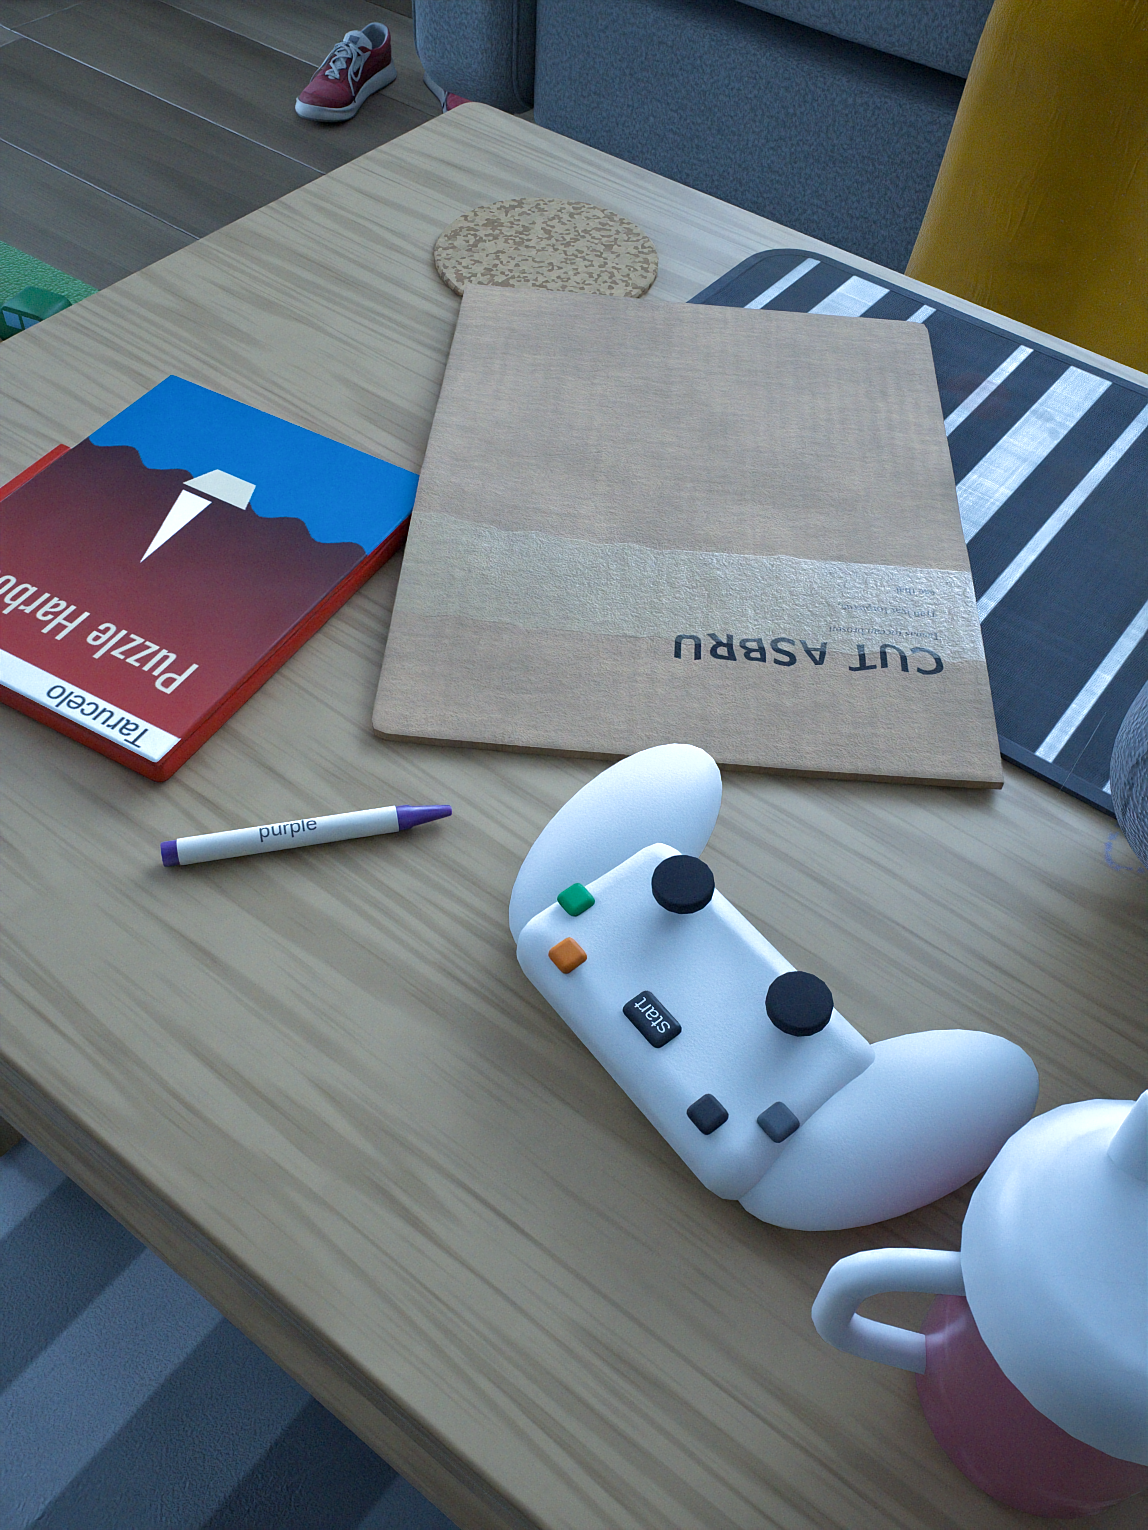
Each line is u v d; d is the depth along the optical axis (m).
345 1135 0.389
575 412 0.596
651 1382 0.350
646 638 0.513
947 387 0.630
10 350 0.621
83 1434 0.732
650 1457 0.339
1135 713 0.422
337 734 0.484
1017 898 0.452
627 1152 0.389
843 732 0.488
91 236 1.499
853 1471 0.339
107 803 0.460
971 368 0.641
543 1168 0.385
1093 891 0.455
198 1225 0.372
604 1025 0.386
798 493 0.568
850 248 1.266
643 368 0.622
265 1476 0.723
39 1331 0.764
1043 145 1.042
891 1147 0.363
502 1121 0.394
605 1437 0.341
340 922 0.434
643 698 0.495
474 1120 0.394
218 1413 0.741
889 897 0.450
